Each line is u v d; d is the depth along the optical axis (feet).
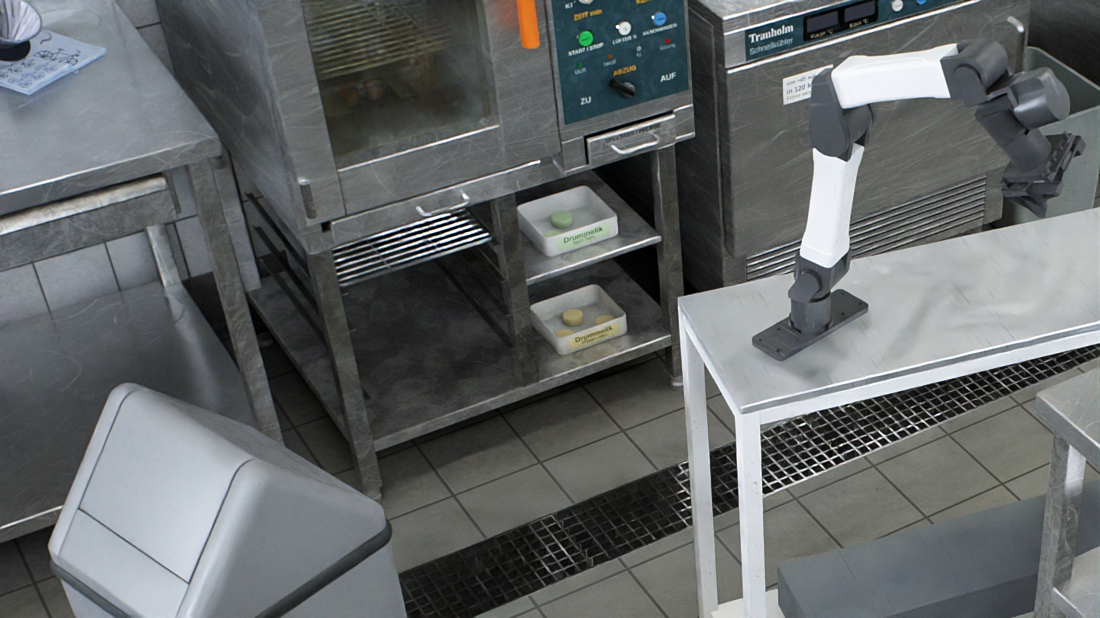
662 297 12.747
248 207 13.244
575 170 11.320
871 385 8.915
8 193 9.734
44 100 10.492
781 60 11.968
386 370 12.465
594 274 13.438
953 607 10.524
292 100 9.951
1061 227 9.964
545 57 10.728
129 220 10.304
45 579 11.539
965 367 9.098
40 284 12.655
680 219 13.260
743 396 8.718
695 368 9.569
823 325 9.090
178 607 8.241
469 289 13.244
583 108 11.092
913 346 9.070
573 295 13.000
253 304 13.105
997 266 9.648
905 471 12.594
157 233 12.670
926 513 12.259
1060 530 9.008
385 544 8.992
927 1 12.438
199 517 8.247
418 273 13.386
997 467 12.655
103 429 8.589
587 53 10.886
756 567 9.383
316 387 12.299
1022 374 13.555
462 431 12.802
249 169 11.169
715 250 12.930
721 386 8.935
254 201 12.418
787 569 10.605
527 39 10.376
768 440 12.827
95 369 12.172
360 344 12.689
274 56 9.747
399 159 10.548
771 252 13.118
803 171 12.636
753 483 9.000
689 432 9.877
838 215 8.560
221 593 8.227
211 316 13.570
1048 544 9.141
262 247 13.495
